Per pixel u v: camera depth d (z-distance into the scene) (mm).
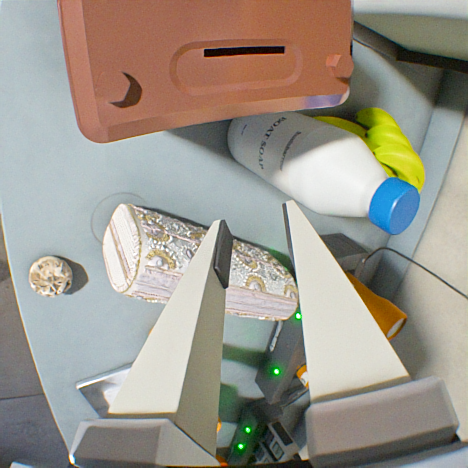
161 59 105
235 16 108
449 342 491
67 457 1904
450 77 432
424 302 539
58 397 404
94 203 305
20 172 254
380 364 58
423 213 518
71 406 425
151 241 257
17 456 1671
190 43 106
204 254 120
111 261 280
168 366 77
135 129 116
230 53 169
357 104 394
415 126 472
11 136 236
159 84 109
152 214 312
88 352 390
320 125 244
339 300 77
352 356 62
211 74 117
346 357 63
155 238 261
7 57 202
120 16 91
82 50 92
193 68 113
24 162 252
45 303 328
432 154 489
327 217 473
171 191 339
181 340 84
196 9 100
